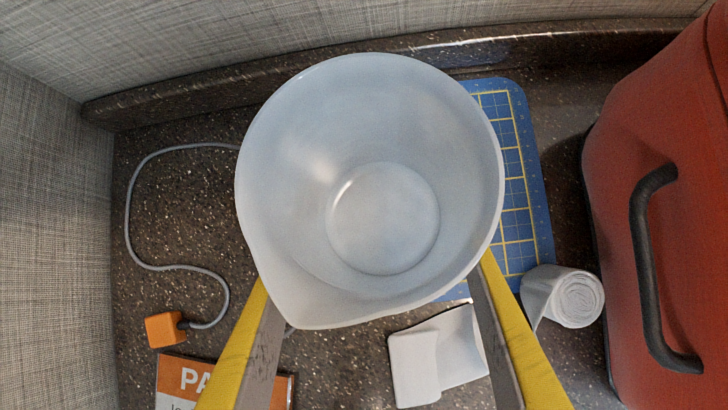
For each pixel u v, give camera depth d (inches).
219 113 13.53
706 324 5.47
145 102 11.99
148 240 13.10
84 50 9.61
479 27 10.68
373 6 9.75
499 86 12.21
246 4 9.10
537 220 11.36
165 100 12.09
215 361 12.06
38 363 9.37
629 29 10.06
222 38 10.37
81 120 12.48
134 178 13.48
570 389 10.47
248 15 9.54
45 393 9.36
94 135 13.16
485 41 10.64
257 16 9.64
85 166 12.59
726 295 5.10
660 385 6.83
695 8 9.58
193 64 11.45
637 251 6.34
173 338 11.60
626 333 8.58
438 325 11.18
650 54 11.30
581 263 11.05
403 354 11.03
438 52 11.06
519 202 11.52
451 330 11.13
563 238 11.26
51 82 10.76
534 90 12.13
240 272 12.44
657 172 6.35
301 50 11.51
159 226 13.13
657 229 7.09
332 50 11.15
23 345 8.98
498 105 12.11
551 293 8.83
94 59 10.14
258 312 3.22
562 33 10.33
